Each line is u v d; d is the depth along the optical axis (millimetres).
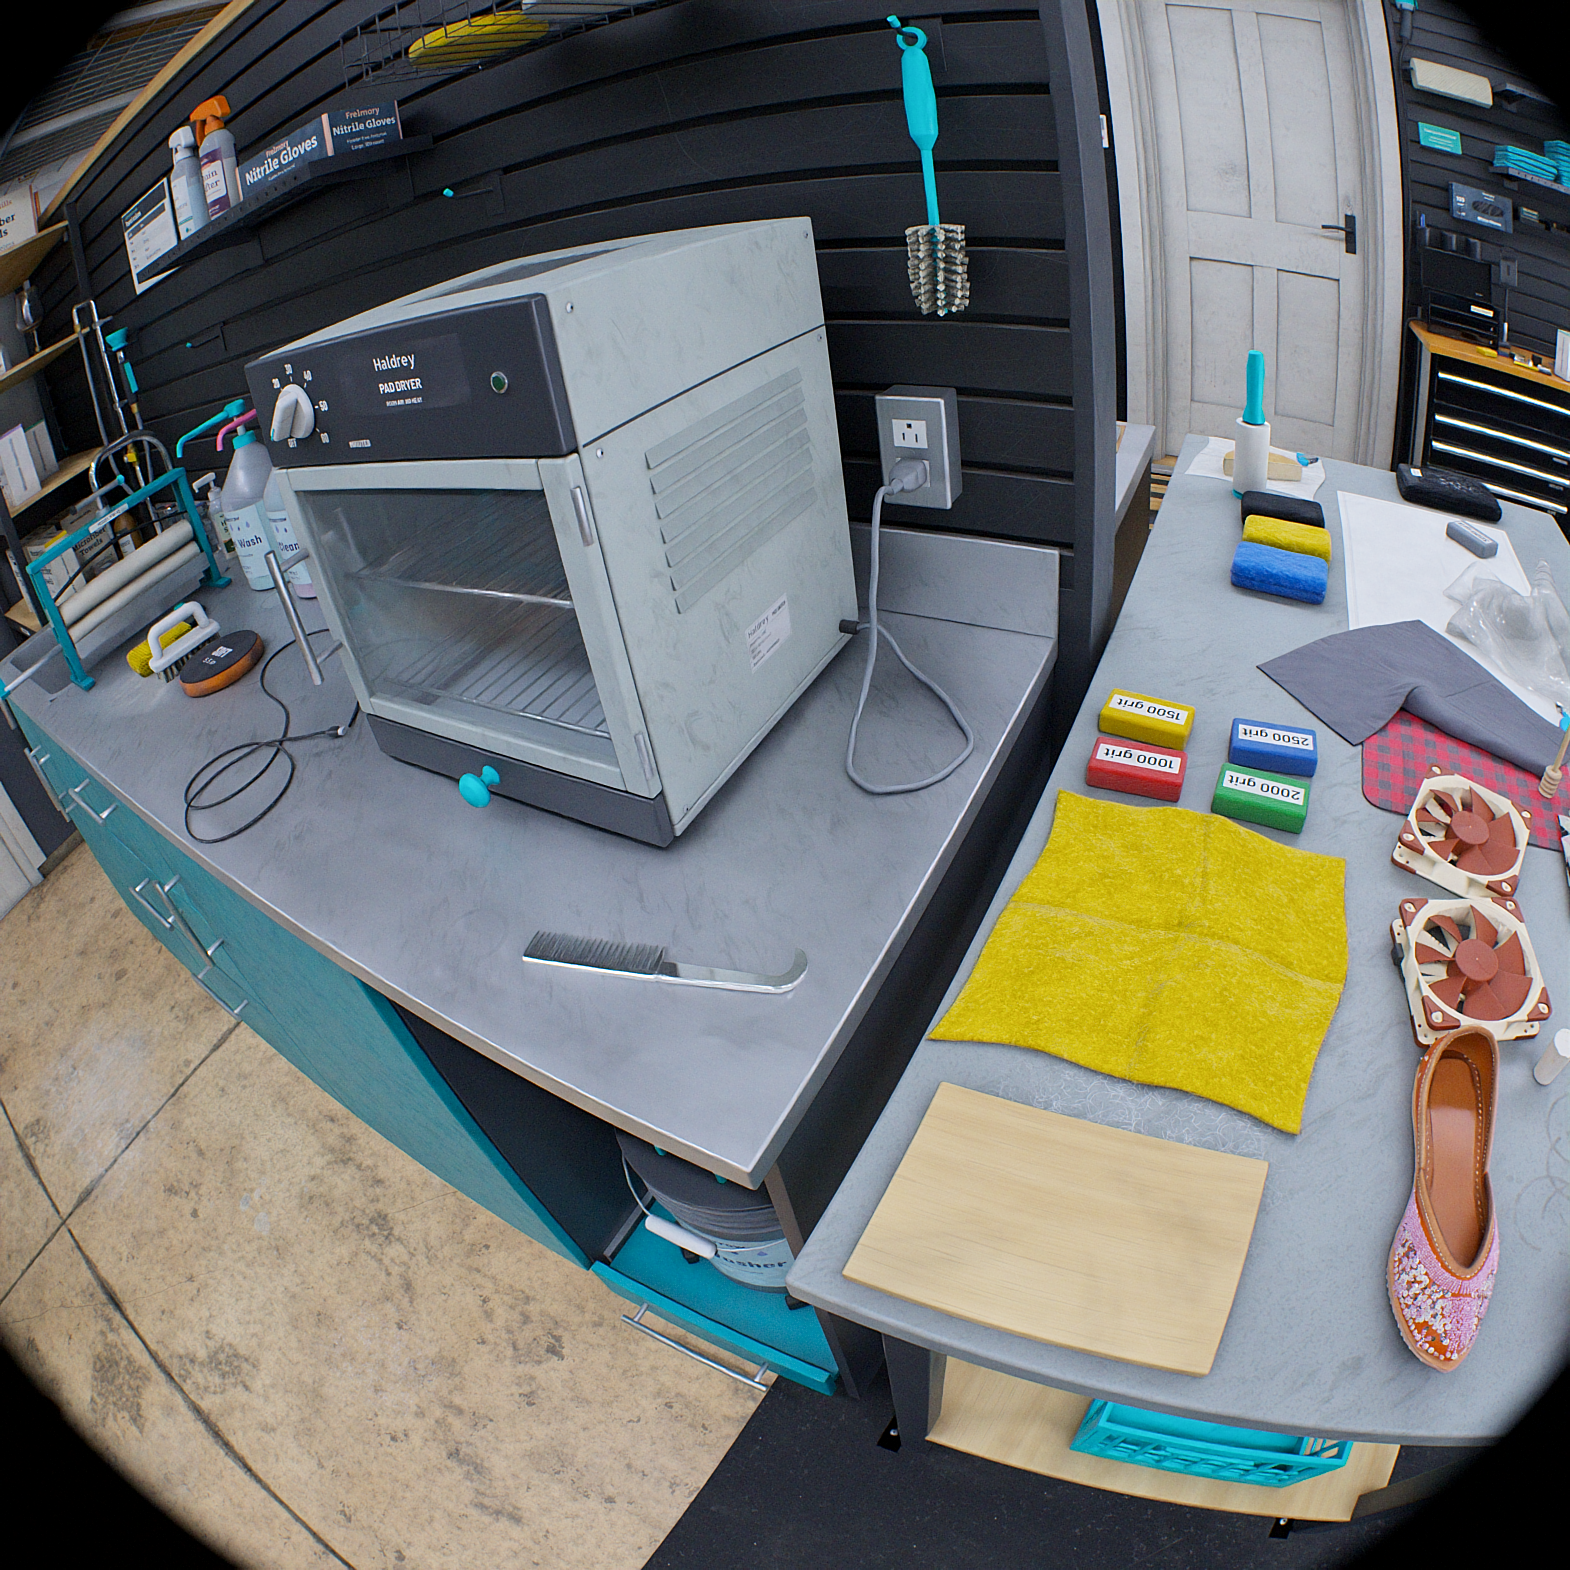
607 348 535
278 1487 867
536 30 666
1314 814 687
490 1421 1036
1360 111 1950
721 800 778
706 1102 541
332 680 1062
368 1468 935
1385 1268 372
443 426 561
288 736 968
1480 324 1917
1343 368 2612
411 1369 1105
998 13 572
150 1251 1234
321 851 787
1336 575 1004
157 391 1555
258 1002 1267
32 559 1693
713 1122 528
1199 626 941
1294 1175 443
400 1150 1476
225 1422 954
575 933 672
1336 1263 387
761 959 632
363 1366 1100
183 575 1374
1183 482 1272
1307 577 939
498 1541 852
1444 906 551
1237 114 2242
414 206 966
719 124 746
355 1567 766
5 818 2092
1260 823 686
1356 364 2573
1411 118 1779
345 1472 921
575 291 496
